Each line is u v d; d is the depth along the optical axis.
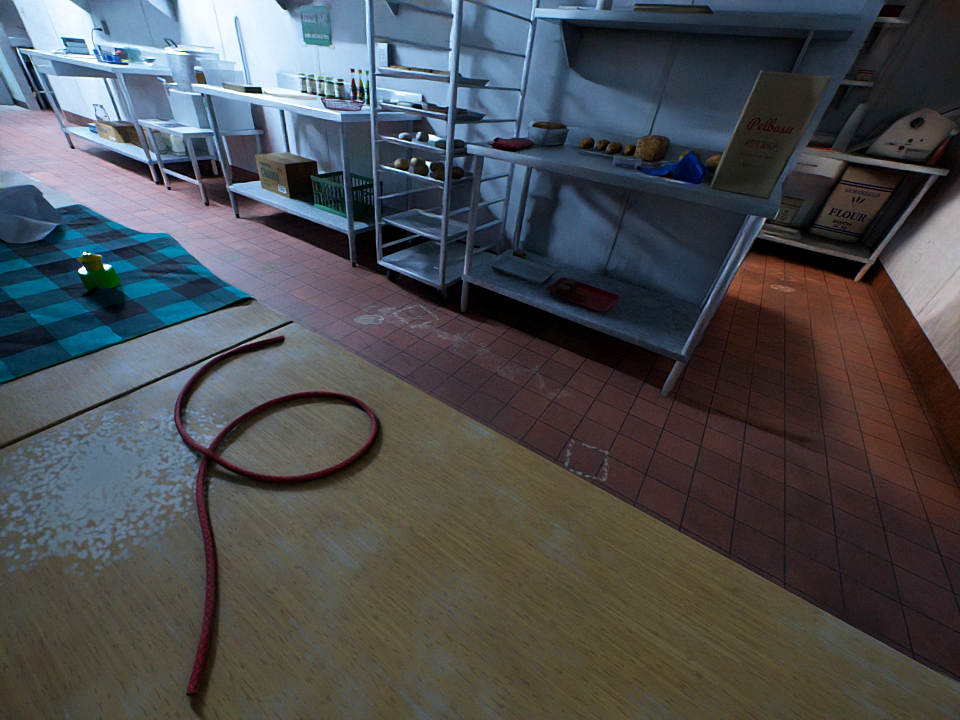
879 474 1.593
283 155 3.077
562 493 0.292
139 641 0.197
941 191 2.992
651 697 0.198
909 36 3.129
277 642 0.202
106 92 4.844
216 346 0.395
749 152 1.367
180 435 0.302
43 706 0.175
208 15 3.281
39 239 0.536
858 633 0.232
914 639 1.096
